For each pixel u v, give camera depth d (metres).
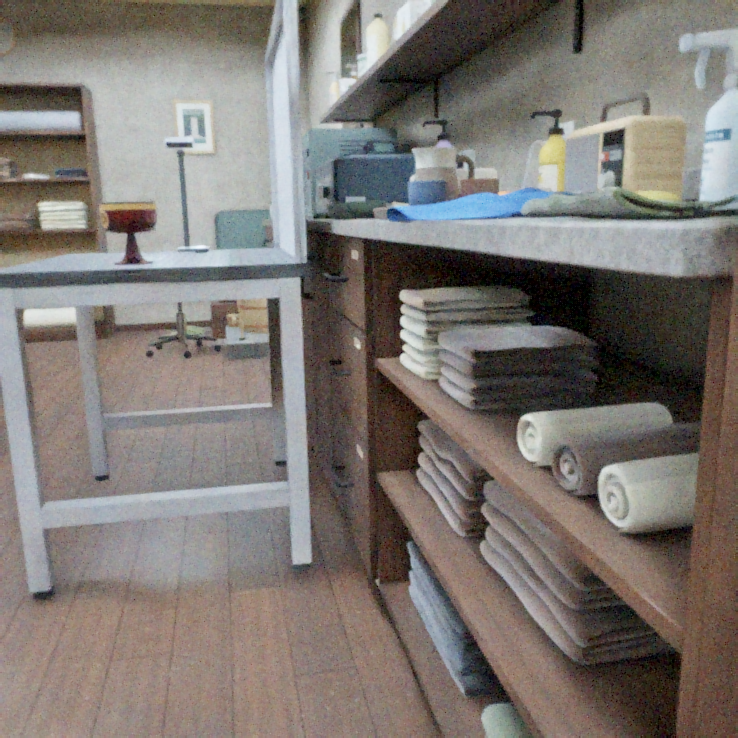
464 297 1.209
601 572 0.578
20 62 5.165
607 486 0.631
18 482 1.604
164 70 5.365
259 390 3.645
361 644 1.466
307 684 1.344
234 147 5.577
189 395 3.574
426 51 1.973
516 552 0.978
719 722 0.384
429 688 1.175
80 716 1.271
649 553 0.585
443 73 2.287
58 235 5.443
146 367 4.280
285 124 1.887
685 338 1.174
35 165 5.312
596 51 1.409
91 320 2.316
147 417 2.407
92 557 1.872
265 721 1.248
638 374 1.220
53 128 5.026
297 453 1.710
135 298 1.568
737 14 1.029
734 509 0.362
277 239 2.404
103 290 1.552
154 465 2.564
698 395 1.074
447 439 1.273
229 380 3.886
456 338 1.088
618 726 0.726
